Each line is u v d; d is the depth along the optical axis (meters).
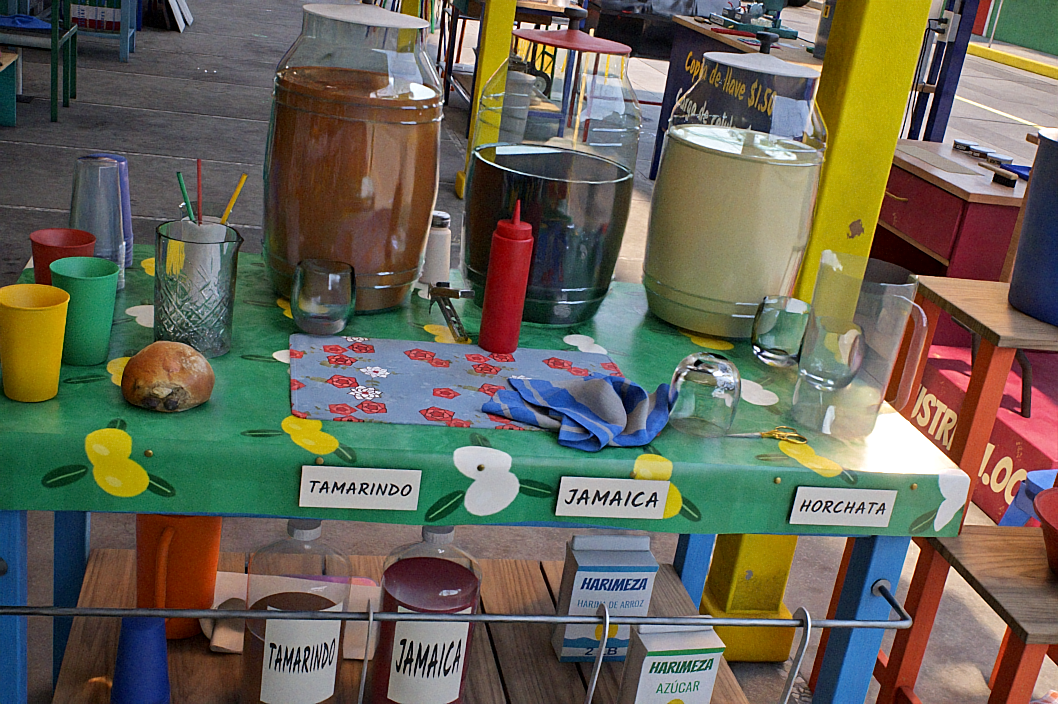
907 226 4.071
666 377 1.683
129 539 2.603
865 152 2.155
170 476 1.314
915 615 2.085
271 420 1.381
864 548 1.588
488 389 1.549
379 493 1.362
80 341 1.432
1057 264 1.949
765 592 2.470
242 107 7.064
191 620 1.835
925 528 1.524
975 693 2.508
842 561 2.342
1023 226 2.034
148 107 6.703
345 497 1.356
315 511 1.363
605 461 1.410
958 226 3.800
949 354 3.737
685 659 1.726
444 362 1.614
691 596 2.243
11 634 1.389
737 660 2.484
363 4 1.670
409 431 1.405
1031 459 3.141
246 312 1.690
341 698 1.764
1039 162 1.981
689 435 1.508
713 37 5.907
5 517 1.336
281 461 1.334
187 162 5.690
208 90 7.400
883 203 4.235
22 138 5.677
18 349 1.308
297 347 1.591
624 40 7.343
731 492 1.453
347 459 1.348
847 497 1.479
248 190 5.378
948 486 1.509
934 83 5.013
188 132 6.272
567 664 1.920
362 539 2.738
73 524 1.970
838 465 1.486
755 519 1.474
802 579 2.847
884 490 1.486
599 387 1.477
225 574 2.019
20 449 1.275
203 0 11.508
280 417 1.392
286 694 1.652
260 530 2.712
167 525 1.759
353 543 2.716
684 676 1.735
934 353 3.725
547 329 1.799
